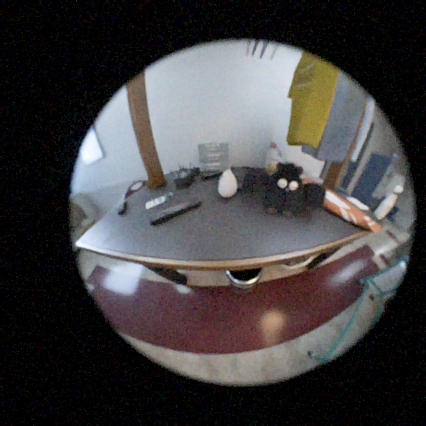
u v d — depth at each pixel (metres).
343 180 1.395
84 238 0.137
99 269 0.542
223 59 0.323
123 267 0.709
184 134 0.725
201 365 0.256
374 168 0.882
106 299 0.361
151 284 0.683
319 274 0.876
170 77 0.343
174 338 0.375
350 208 0.412
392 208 1.768
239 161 0.991
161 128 0.629
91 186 0.676
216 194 0.437
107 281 0.499
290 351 0.344
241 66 0.381
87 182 0.609
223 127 0.747
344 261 0.957
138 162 0.766
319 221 0.313
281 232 0.267
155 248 0.193
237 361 0.310
